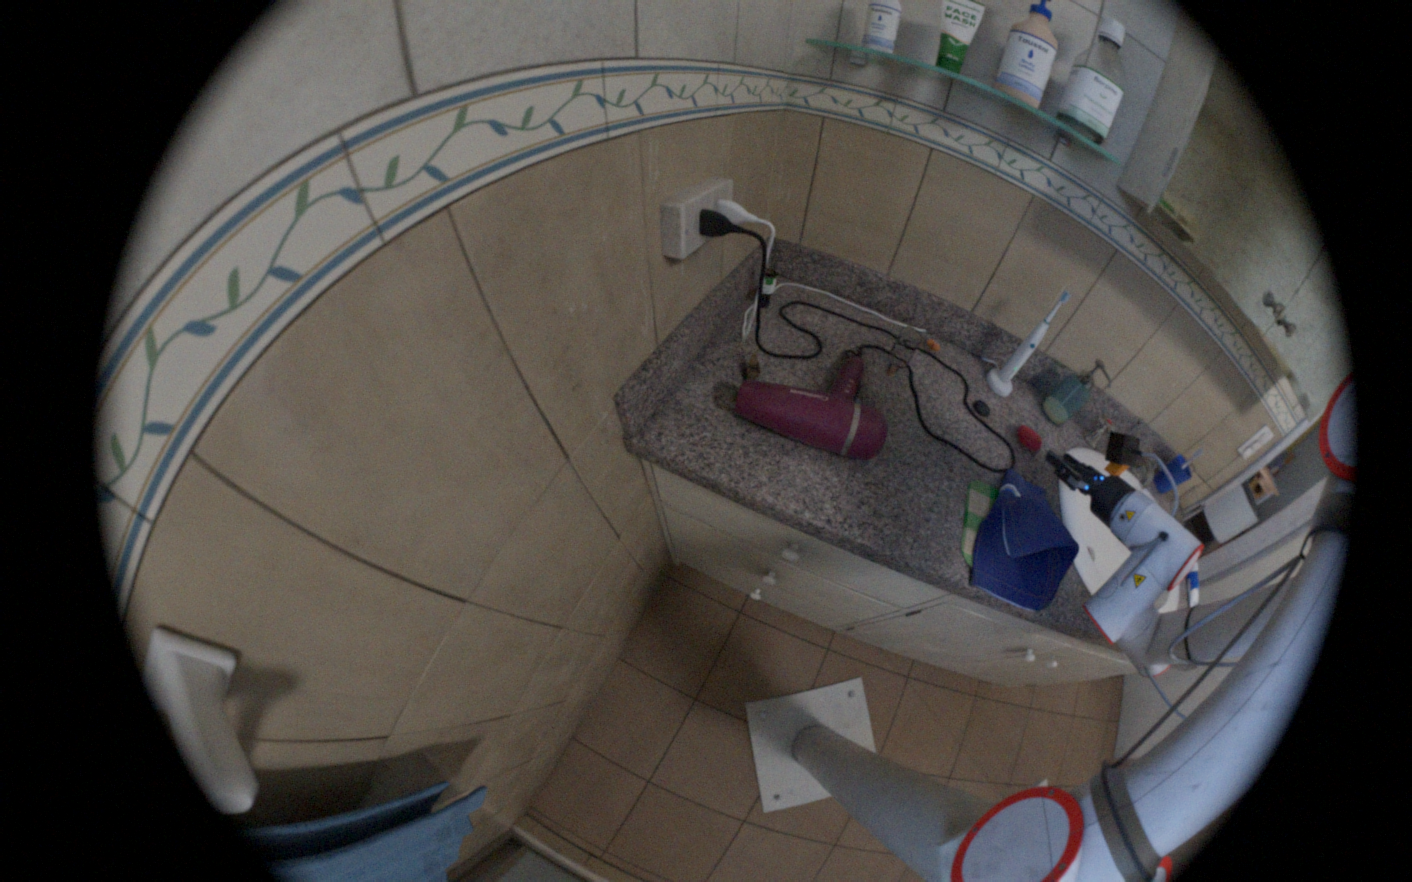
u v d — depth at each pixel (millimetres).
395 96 76
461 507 258
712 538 757
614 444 492
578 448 410
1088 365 534
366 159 85
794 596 861
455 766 301
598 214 270
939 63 270
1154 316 363
